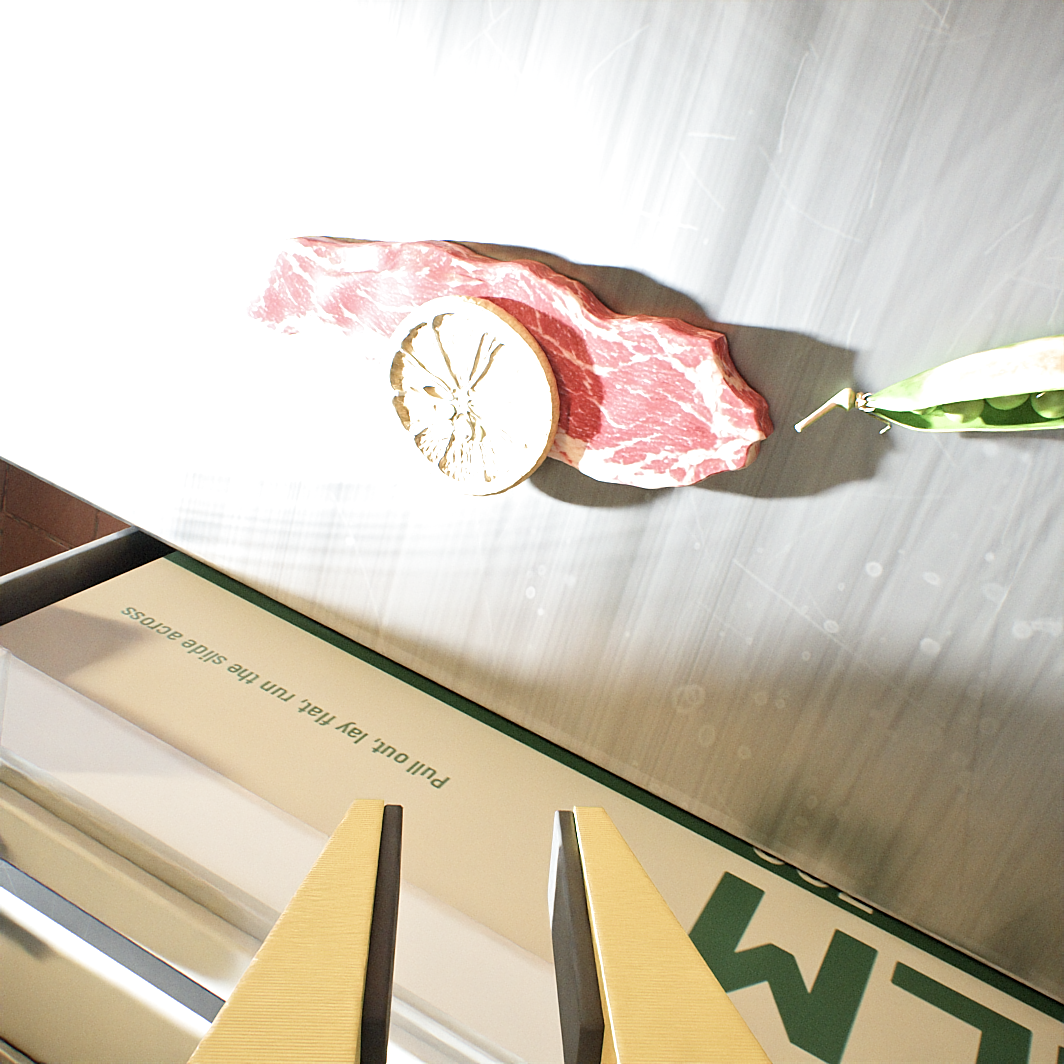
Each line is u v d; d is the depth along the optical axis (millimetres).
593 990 108
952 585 287
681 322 295
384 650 360
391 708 351
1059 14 248
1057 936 299
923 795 303
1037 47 251
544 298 299
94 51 347
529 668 341
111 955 293
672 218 291
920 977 308
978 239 265
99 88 350
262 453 360
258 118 331
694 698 322
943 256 269
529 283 300
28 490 1706
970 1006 304
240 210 341
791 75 272
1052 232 259
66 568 371
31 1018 314
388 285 316
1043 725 287
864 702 303
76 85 353
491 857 306
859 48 265
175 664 342
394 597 354
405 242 312
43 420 392
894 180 269
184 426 369
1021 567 279
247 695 338
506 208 308
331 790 312
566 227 303
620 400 298
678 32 280
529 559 332
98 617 352
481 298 306
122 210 358
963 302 270
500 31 297
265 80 327
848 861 316
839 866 318
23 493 1711
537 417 306
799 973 298
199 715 325
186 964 275
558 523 325
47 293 378
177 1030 291
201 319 356
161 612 363
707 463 294
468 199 312
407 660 358
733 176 283
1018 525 277
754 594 308
